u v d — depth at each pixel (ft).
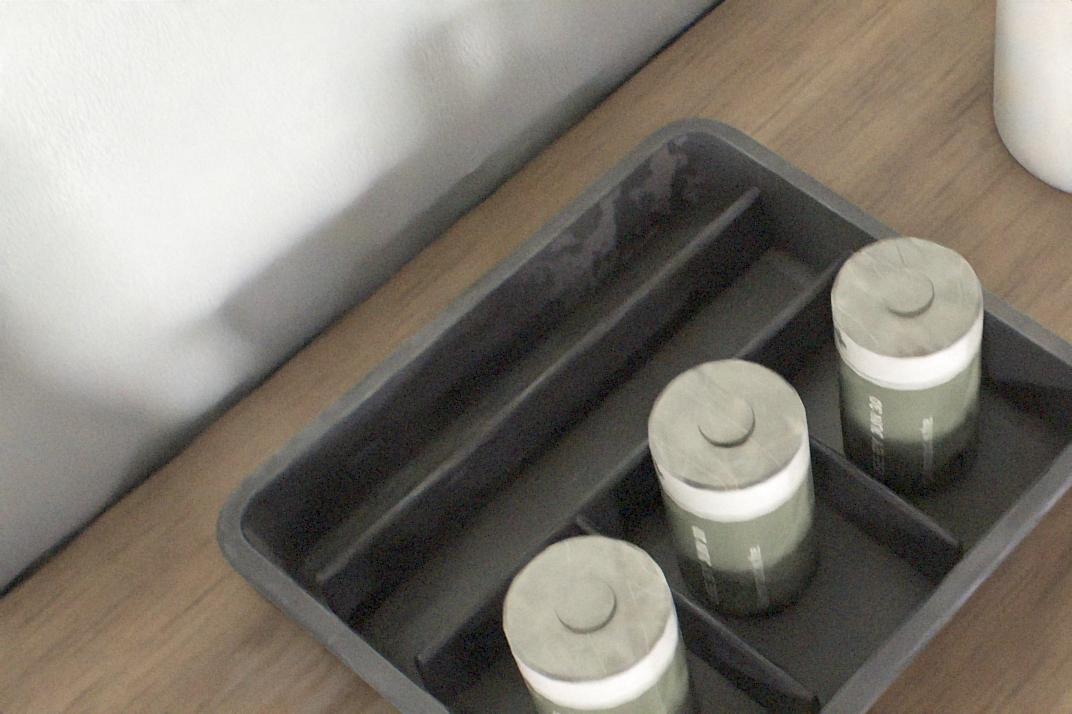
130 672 1.453
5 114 1.253
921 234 1.669
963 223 1.675
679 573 1.485
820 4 1.812
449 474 1.446
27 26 1.228
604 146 1.722
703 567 1.399
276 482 1.429
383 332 1.616
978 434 1.531
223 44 1.369
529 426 1.497
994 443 1.546
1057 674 1.450
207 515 1.524
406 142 1.589
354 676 1.450
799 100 1.750
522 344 1.574
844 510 1.494
